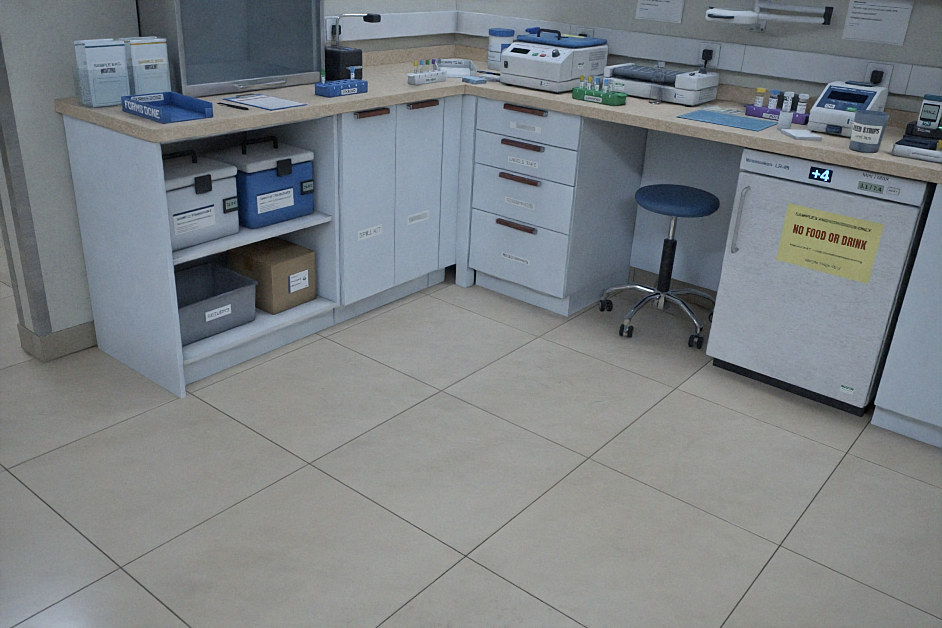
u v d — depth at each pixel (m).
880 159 2.490
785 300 2.836
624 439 2.663
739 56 3.224
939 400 2.612
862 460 2.621
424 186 3.423
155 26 2.787
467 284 3.752
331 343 3.180
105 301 2.899
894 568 2.161
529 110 3.234
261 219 2.929
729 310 2.977
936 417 2.633
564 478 2.453
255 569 2.041
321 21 3.128
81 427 2.571
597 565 2.115
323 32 3.151
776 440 2.703
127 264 2.720
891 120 2.980
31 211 2.745
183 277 3.079
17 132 2.635
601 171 3.374
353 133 3.022
